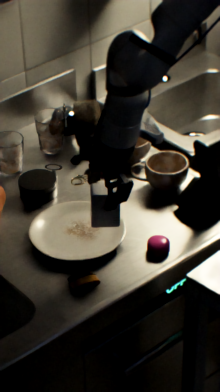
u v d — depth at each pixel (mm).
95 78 2269
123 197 1648
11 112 2147
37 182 1942
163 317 1895
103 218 1728
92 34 2214
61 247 1806
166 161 1977
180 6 1375
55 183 1939
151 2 2288
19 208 1939
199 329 1763
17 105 2148
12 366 1587
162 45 1399
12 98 2128
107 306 1680
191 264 1789
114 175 1619
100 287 1722
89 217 1878
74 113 2046
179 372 2049
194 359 1812
